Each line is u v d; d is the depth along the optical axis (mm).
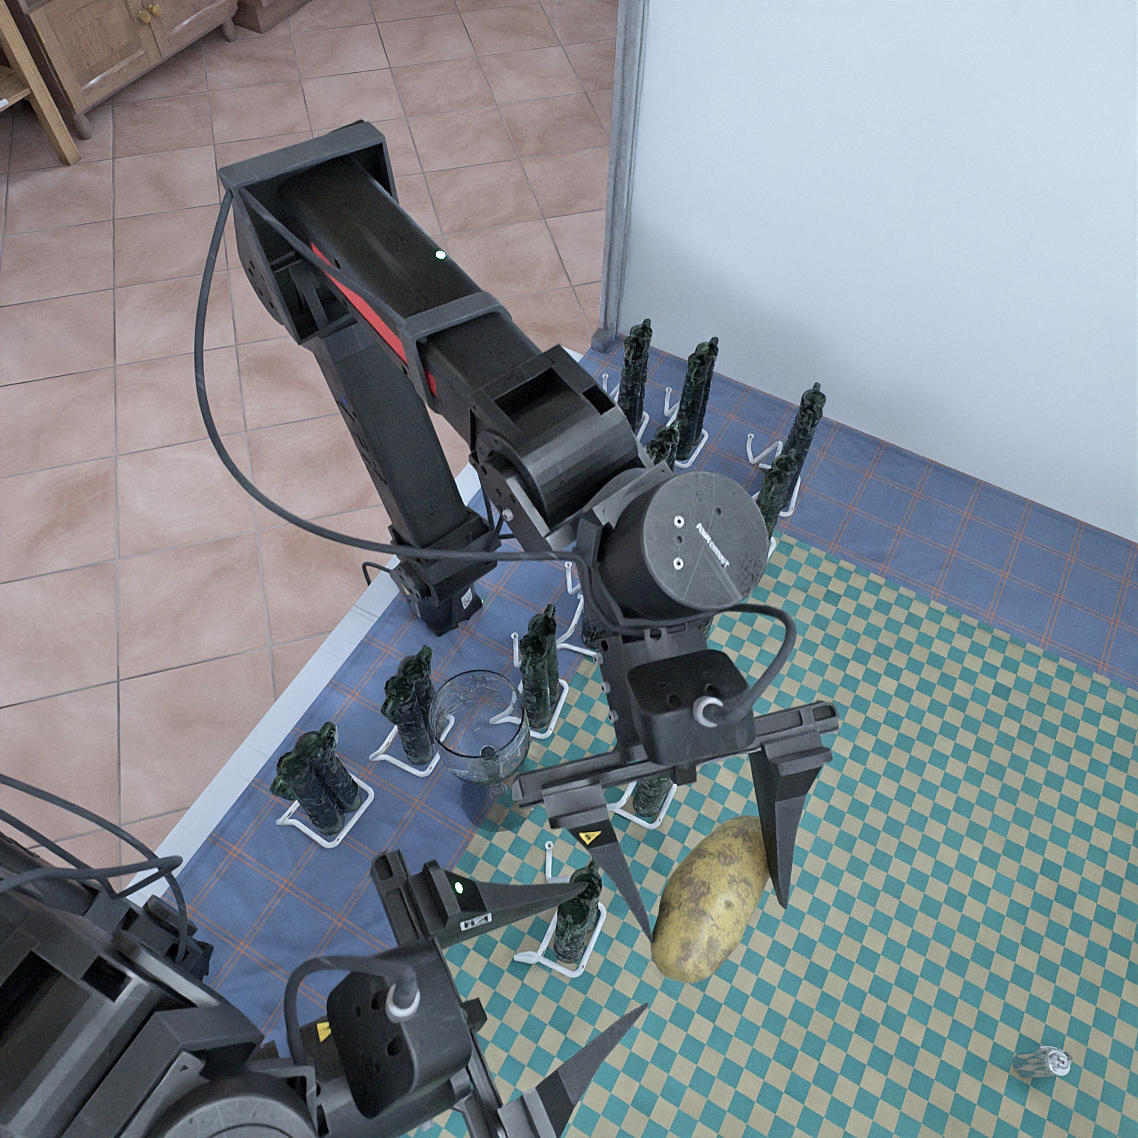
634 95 780
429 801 739
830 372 922
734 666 373
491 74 2979
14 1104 310
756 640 823
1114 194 660
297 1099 312
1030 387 817
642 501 379
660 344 1017
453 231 2541
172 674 1790
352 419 632
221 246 2490
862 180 750
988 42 627
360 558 1945
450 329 453
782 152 767
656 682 373
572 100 2904
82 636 1832
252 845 717
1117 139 632
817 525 895
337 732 758
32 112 2820
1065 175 667
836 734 775
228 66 2980
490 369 443
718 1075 635
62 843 1608
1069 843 728
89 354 2260
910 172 724
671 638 427
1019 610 846
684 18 723
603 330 1014
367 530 1984
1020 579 864
